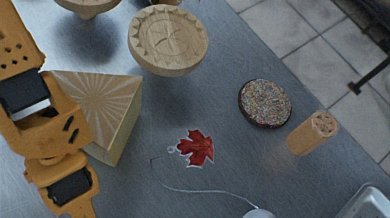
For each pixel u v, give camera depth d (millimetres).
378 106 1864
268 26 1936
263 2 2012
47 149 313
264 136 560
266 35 1903
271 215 457
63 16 571
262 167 535
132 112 452
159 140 515
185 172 502
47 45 541
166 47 499
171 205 477
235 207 497
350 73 1924
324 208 529
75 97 405
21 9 558
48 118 309
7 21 290
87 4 493
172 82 564
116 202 462
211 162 519
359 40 2059
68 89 407
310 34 1986
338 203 538
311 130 502
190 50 507
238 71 606
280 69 630
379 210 548
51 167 323
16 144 298
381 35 2123
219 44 622
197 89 570
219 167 518
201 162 512
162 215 468
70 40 554
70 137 326
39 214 434
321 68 1890
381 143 1759
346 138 596
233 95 581
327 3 2139
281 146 559
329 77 1875
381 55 2045
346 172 566
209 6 657
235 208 496
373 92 1901
